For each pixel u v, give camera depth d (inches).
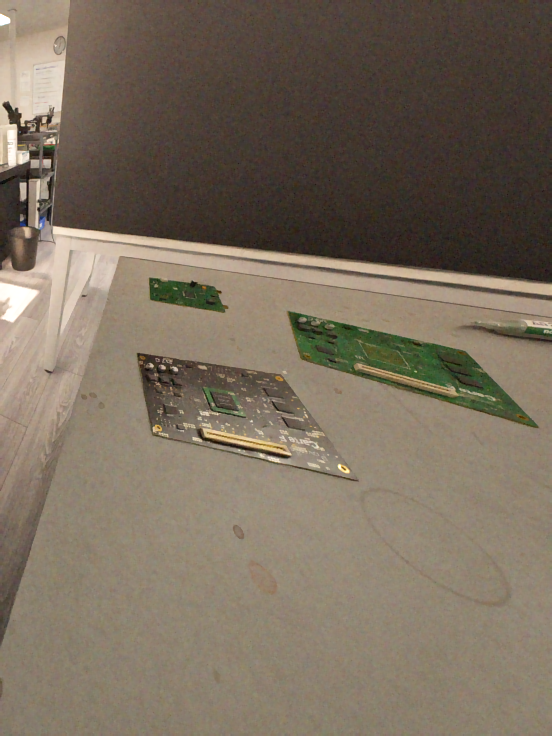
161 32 16.09
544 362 9.39
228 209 19.88
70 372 47.47
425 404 8.47
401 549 5.87
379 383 9.18
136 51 17.10
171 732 4.35
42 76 243.46
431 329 11.01
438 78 12.77
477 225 14.87
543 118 12.15
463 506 6.39
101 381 10.08
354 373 9.51
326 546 6.00
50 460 35.64
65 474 7.57
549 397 8.37
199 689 4.65
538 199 13.47
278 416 8.44
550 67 11.41
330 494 6.76
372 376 9.36
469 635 4.91
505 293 16.27
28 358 50.95
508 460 7.08
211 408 8.77
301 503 6.66
